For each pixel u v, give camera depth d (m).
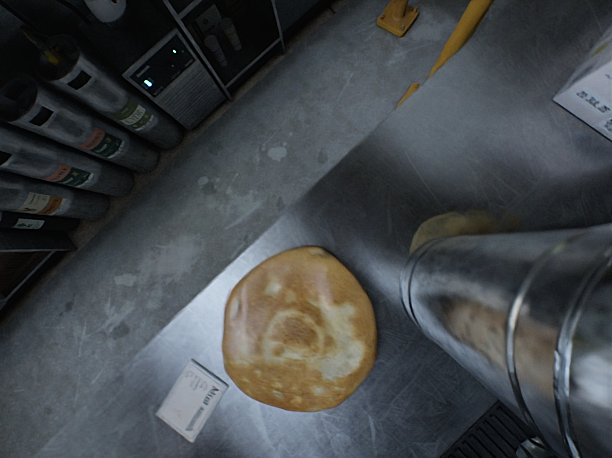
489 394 0.249
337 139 1.225
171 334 0.276
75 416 0.273
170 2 0.798
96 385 1.165
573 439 0.074
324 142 1.228
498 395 0.123
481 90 0.285
